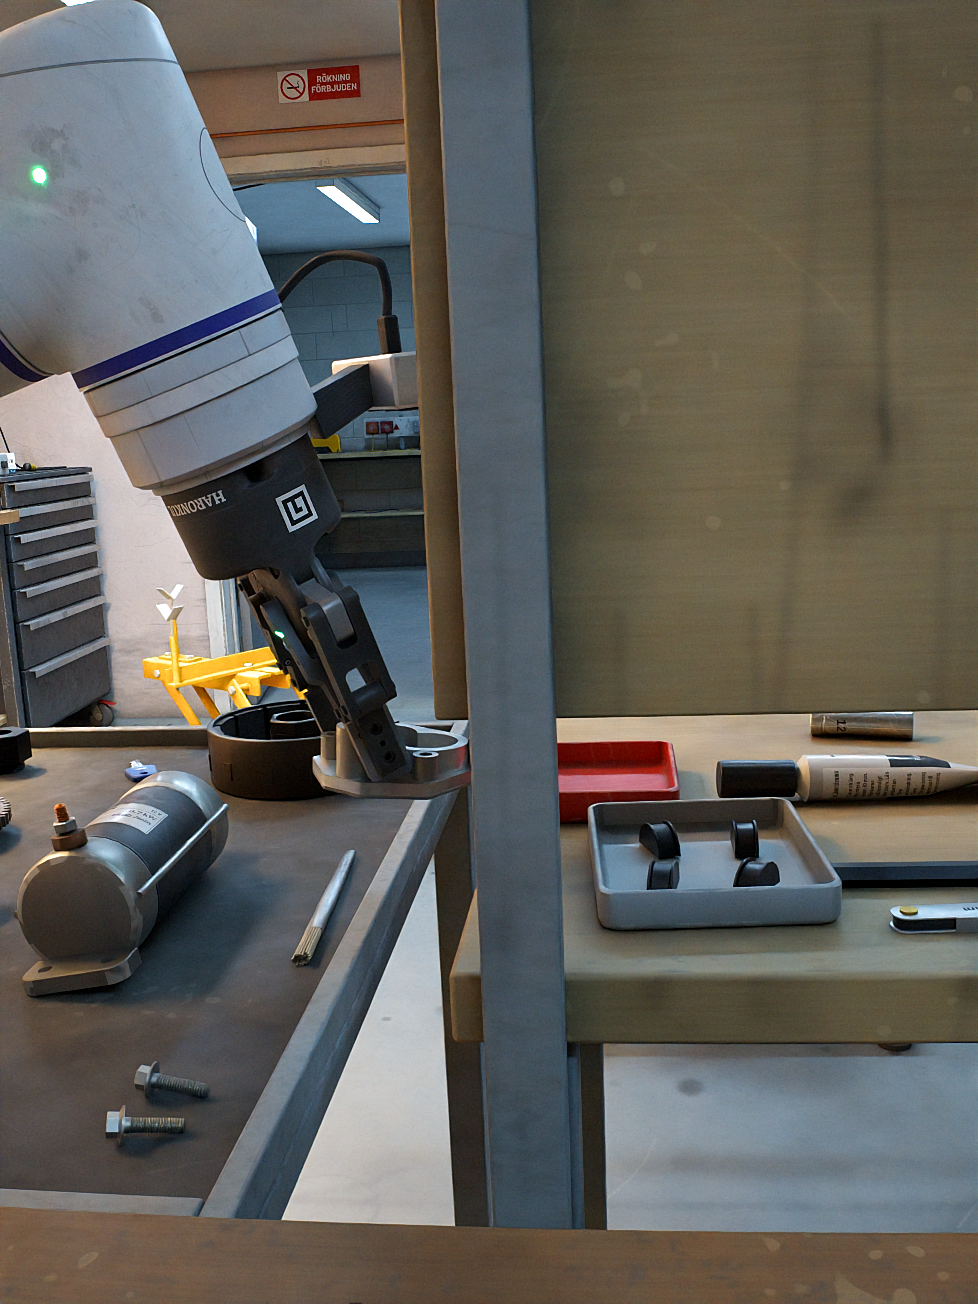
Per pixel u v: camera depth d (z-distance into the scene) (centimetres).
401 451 882.8
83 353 52.3
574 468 43.1
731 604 43.5
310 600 55.5
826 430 42.0
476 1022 47.6
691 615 43.7
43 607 419.6
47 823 80.8
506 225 39.8
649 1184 178.6
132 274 50.2
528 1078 45.7
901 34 39.3
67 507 433.9
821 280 41.1
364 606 759.8
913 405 41.5
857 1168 179.6
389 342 58.2
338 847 74.0
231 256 52.4
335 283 923.0
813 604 43.2
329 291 924.6
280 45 413.0
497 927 44.6
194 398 52.3
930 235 40.4
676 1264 30.3
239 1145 40.9
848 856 57.6
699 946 48.7
